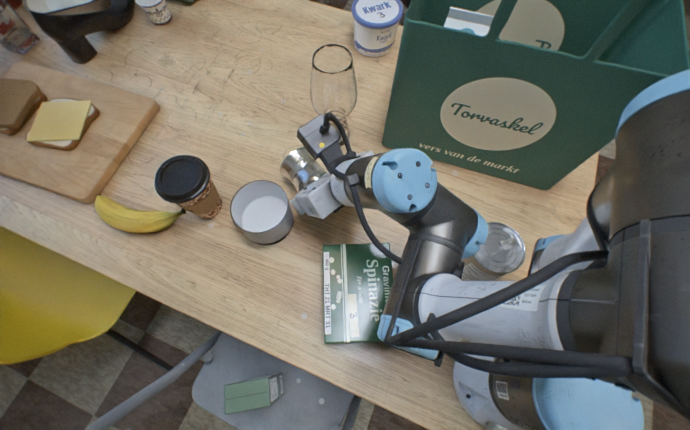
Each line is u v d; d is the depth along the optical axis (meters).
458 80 0.451
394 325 0.298
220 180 0.618
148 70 0.731
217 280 0.543
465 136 0.544
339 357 0.495
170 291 0.537
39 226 0.585
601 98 0.405
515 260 0.443
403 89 0.497
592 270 0.185
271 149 0.645
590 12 0.478
